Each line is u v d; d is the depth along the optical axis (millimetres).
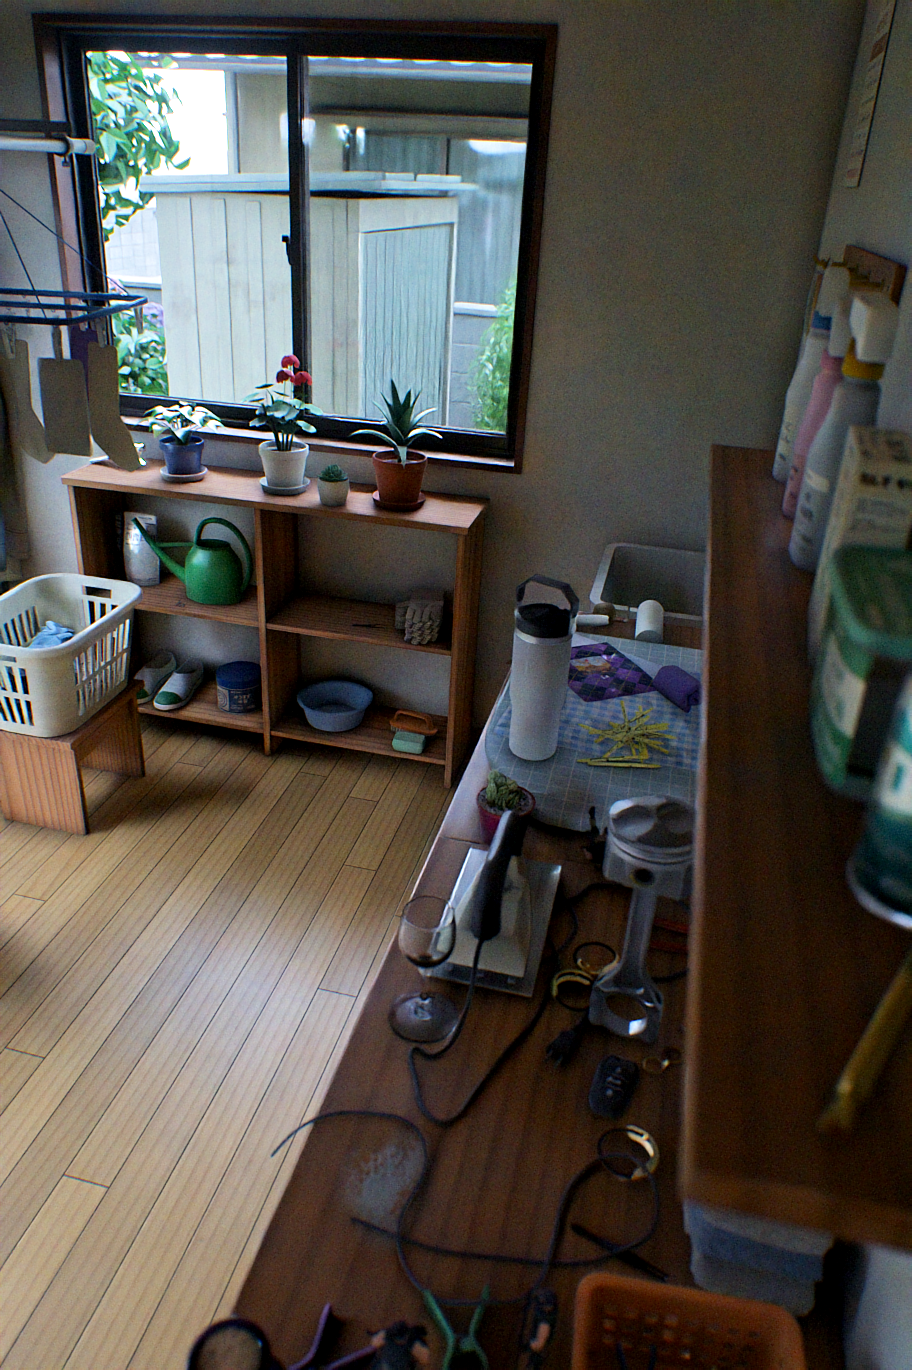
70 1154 1744
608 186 2318
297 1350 781
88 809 2673
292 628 2752
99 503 2849
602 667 1843
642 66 2195
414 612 2712
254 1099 1872
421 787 2858
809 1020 397
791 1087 366
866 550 612
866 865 462
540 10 2192
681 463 2562
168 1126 1808
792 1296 822
